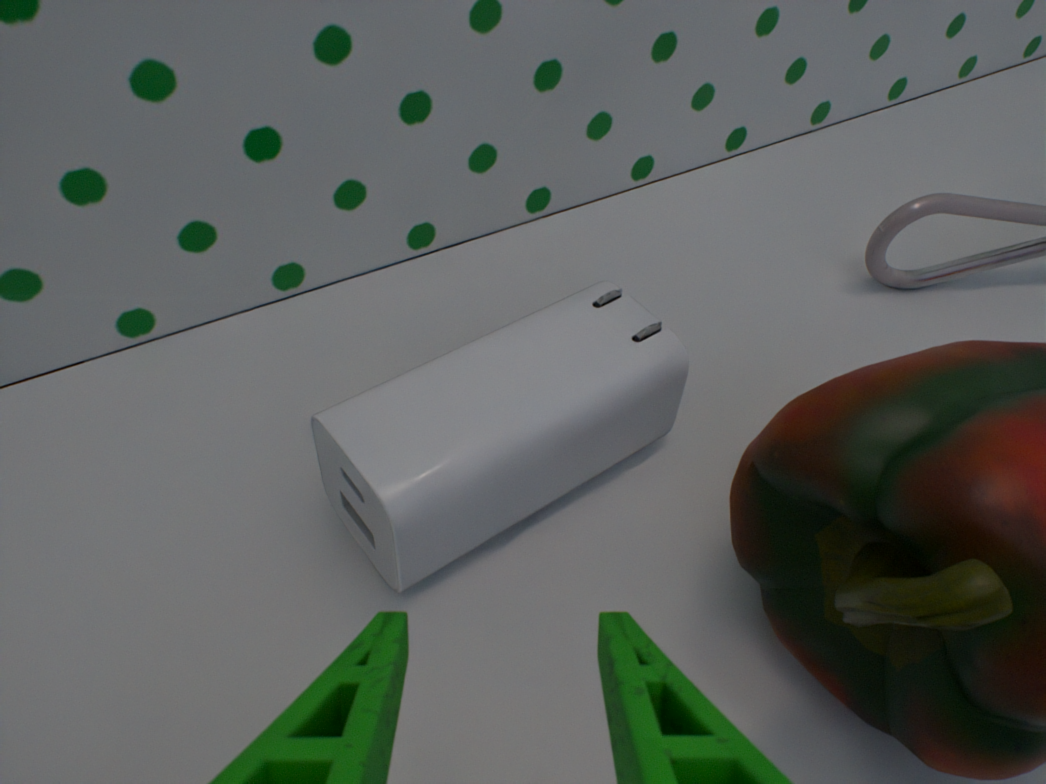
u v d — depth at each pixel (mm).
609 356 200
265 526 206
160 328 245
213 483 213
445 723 177
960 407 154
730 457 229
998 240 302
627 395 199
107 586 193
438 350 250
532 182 284
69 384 233
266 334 250
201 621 189
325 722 93
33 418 224
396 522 171
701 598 200
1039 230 308
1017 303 279
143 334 243
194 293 243
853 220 306
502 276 274
